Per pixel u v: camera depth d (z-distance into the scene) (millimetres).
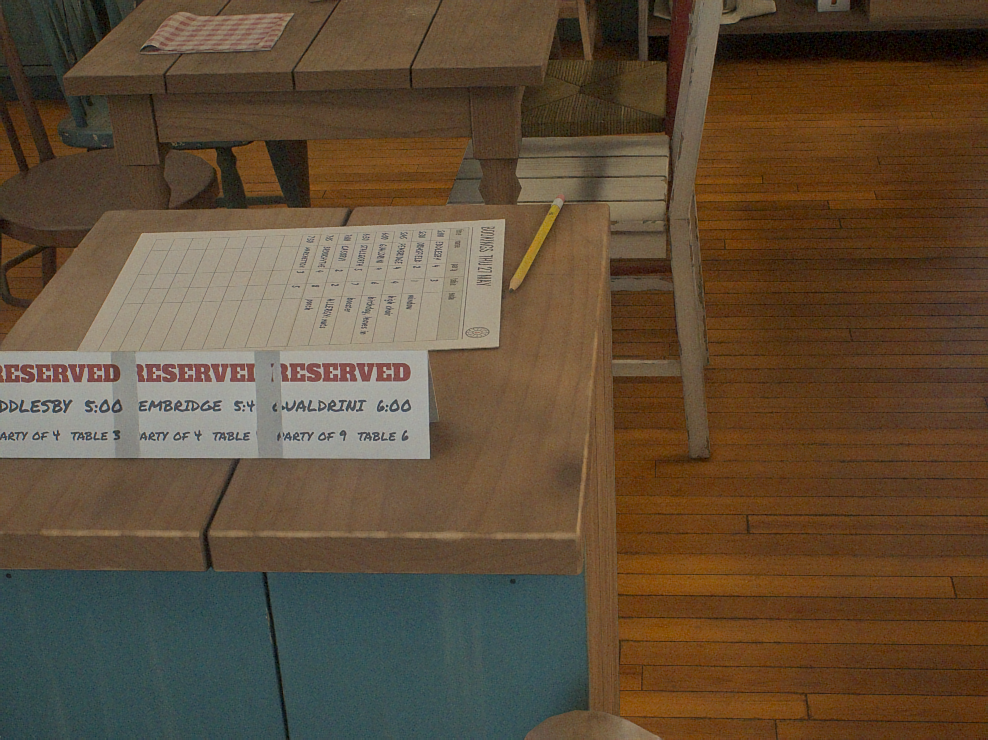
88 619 951
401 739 971
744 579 2514
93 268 1215
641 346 3232
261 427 949
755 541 2605
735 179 4005
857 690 2266
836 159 4091
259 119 2521
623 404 3026
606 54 4982
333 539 879
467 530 874
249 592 932
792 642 2369
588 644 940
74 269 1215
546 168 2858
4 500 926
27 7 4692
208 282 1178
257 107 2513
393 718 964
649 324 3317
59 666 970
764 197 3891
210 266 1203
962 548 2557
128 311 1139
